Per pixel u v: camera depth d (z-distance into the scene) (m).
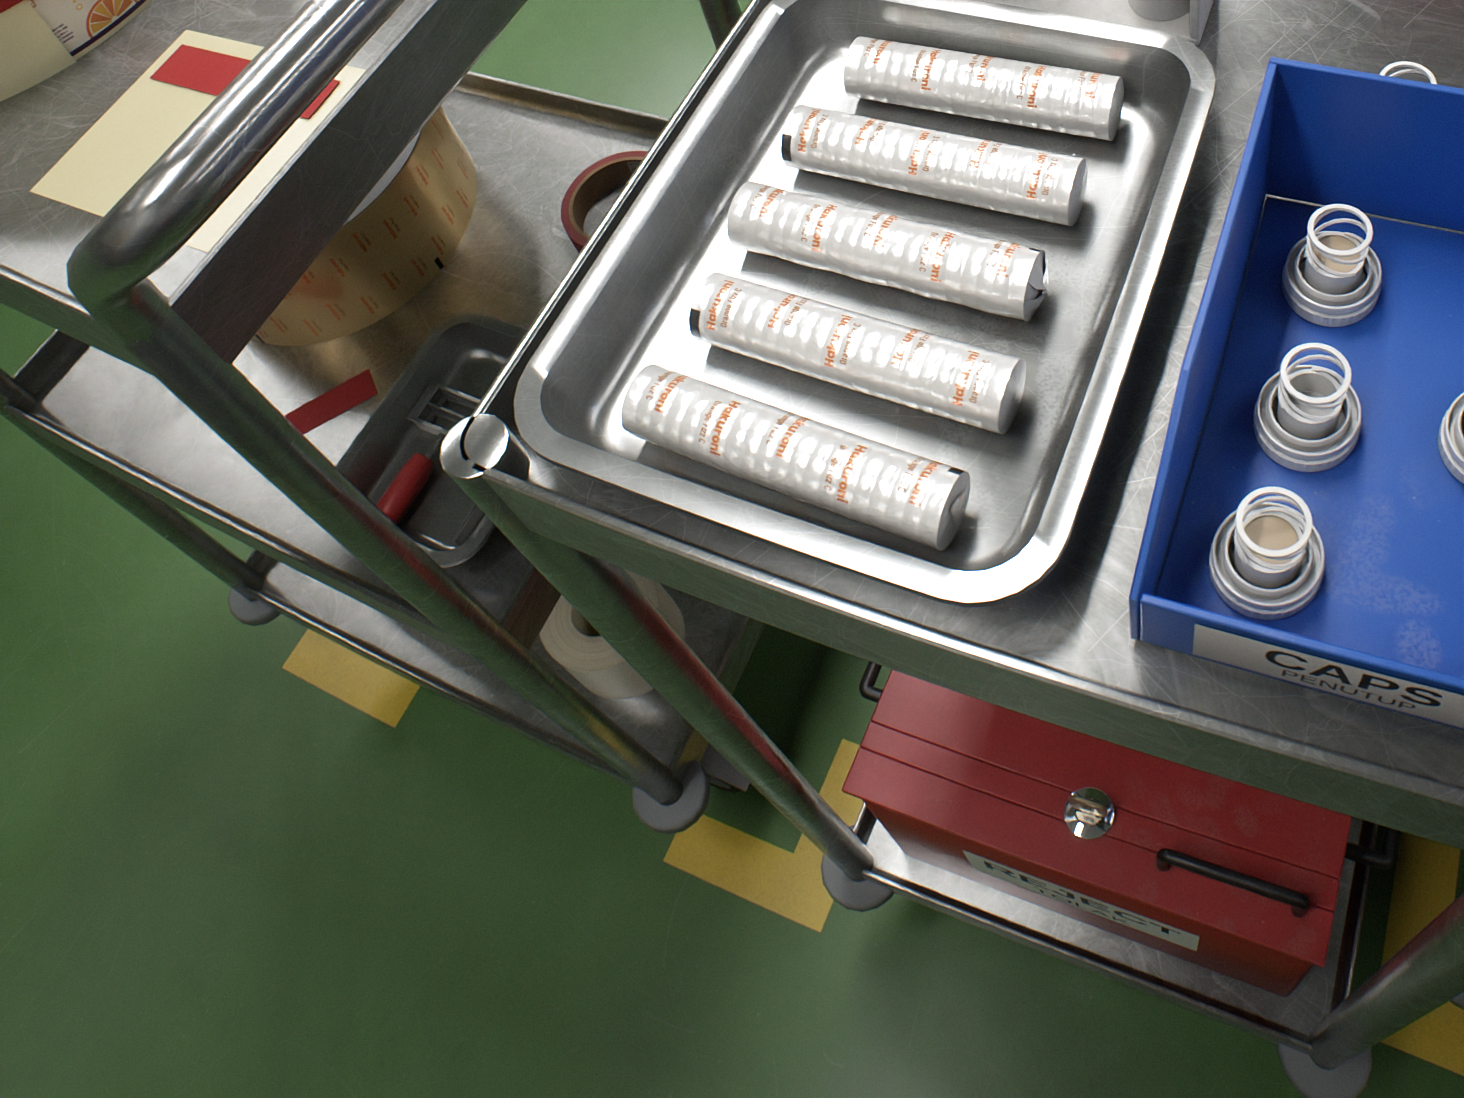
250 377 0.870
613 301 0.436
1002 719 0.749
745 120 0.504
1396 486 0.366
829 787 1.069
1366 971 0.907
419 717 1.153
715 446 0.387
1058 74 0.482
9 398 0.849
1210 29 0.528
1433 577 0.344
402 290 0.899
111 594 1.282
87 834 1.097
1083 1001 0.919
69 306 0.466
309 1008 0.974
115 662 1.223
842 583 0.372
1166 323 0.426
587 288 0.432
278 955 1.006
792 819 0.730
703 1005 0.948
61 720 1.182
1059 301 0.438
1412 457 0.373
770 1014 0.938
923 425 0.409
